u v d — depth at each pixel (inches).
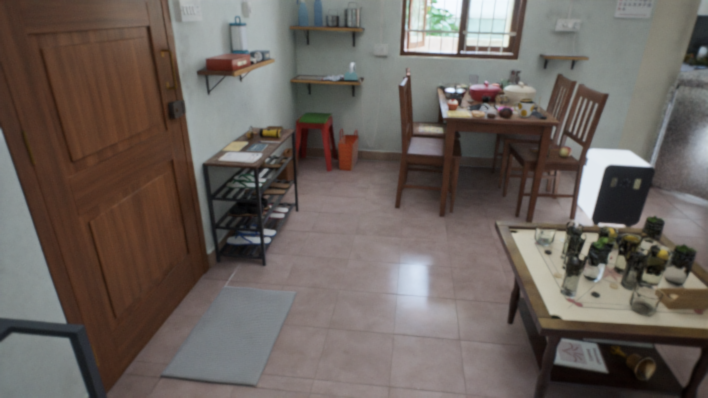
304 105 162.78
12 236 47.66
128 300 69.14
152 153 72.87
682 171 140.87
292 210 125.83
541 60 147.93
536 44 146.02
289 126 152.93
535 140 136.83
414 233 114.87
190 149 85.11
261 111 123.63
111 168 63.07
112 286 65.09
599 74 147.88
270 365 71.61
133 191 69.06
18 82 47.33
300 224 117.92
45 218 51.90
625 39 142.67
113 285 65.30
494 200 136.16
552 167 118.85
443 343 77.35
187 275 87.45
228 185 96.88
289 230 114.64
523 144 131.58
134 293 70.58
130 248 68.80
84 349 38.59
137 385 67.18
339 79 147.67
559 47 145.68
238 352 73.77
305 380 68.93
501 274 98.07
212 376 68.66
